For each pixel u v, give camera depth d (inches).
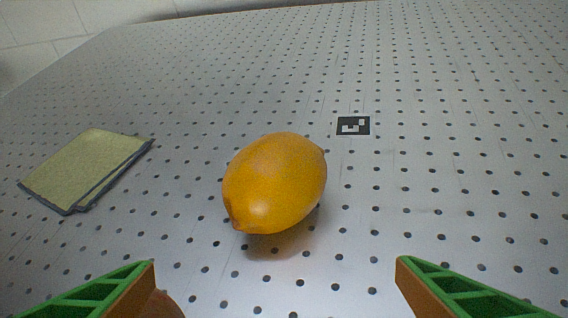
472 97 15.36
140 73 24.04
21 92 25.73
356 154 13.47
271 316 8.82
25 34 50.15
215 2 40.63
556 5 23.49
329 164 13.25
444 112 14.96
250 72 21.07
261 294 9.37
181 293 9.74
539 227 9.47
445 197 11.04
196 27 30.89
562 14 21.96
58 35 48.89
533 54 17.82
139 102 20.27
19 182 14.97
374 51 20.84
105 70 25.92
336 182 12.42
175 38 29.28
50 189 14.44
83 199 13.61
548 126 12.92
